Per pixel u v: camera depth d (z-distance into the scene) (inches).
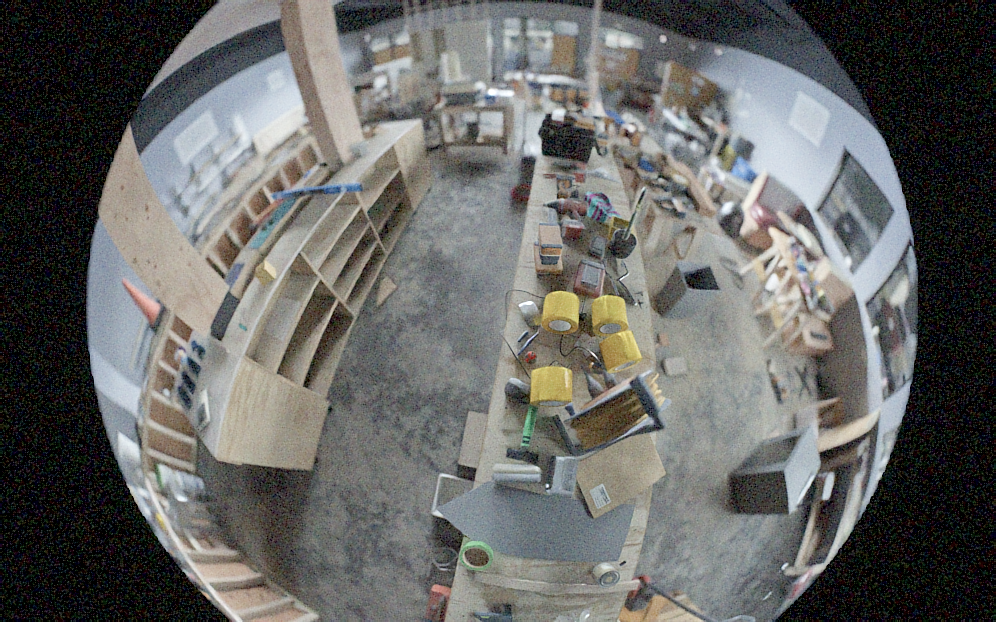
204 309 29.34
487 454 28.61
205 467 40.71
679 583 30.74
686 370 68.12
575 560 20.29
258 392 36.28
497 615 15.27
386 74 173.97
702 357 71.43
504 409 31.66
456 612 15.71
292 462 43.51
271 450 37.26
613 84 194.69
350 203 68.73
